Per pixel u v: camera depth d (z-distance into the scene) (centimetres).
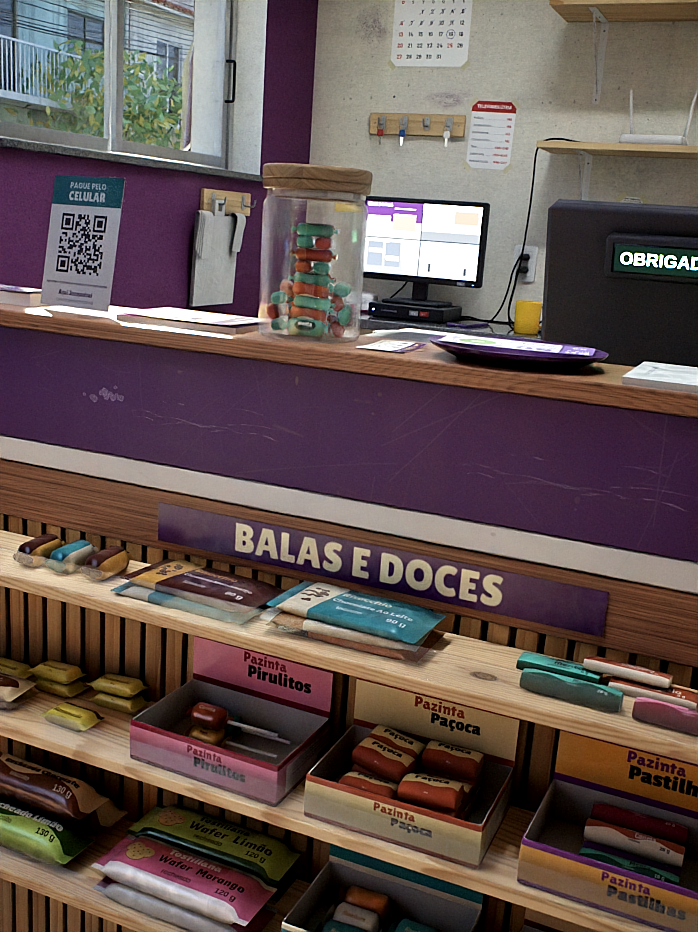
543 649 98.6
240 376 105.0
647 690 89.3
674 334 118.3
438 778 95.8
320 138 354.8
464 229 319.6
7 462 120.7
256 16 317.2
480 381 93.8
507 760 101.0
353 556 103.9
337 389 100.8
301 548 106.2
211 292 306.8
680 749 82.0
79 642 122.2
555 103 320.5
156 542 114.1
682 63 303.4
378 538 102.6
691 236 112.8
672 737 83.1
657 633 92.9
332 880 112.3
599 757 97.0
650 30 305.1
